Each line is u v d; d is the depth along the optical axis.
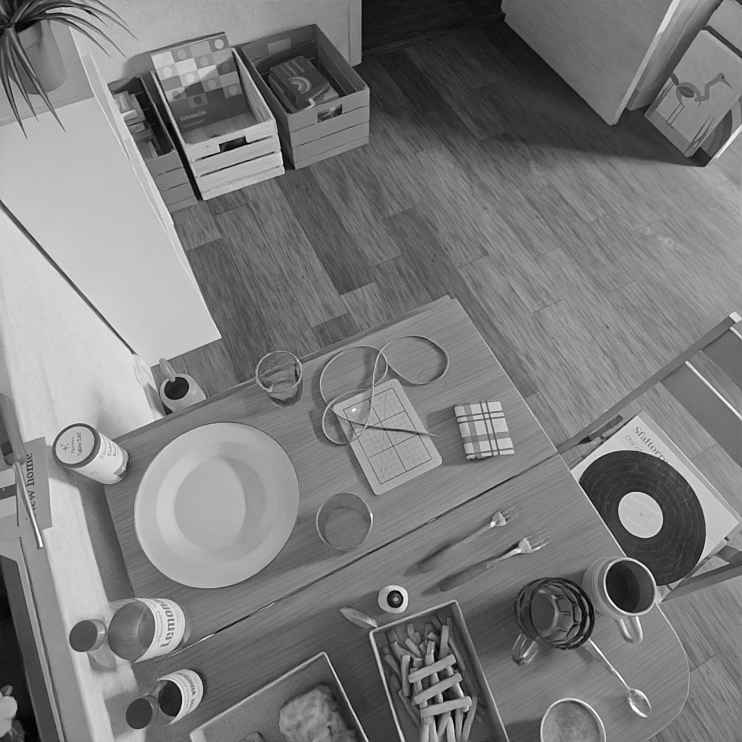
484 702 0.730
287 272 1.942
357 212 2.075
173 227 1.955
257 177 2.113
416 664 0.723
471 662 0.748
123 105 1.971
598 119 2.347
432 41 2.574
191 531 0.816
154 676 0.809
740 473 1.636
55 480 0.779
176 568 0.780
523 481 0.874
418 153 2.225
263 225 2.038
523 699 0.736
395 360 0.969
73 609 0.602
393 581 0.802
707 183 2.188
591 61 2.258
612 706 0.733
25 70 0.800
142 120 2.002
